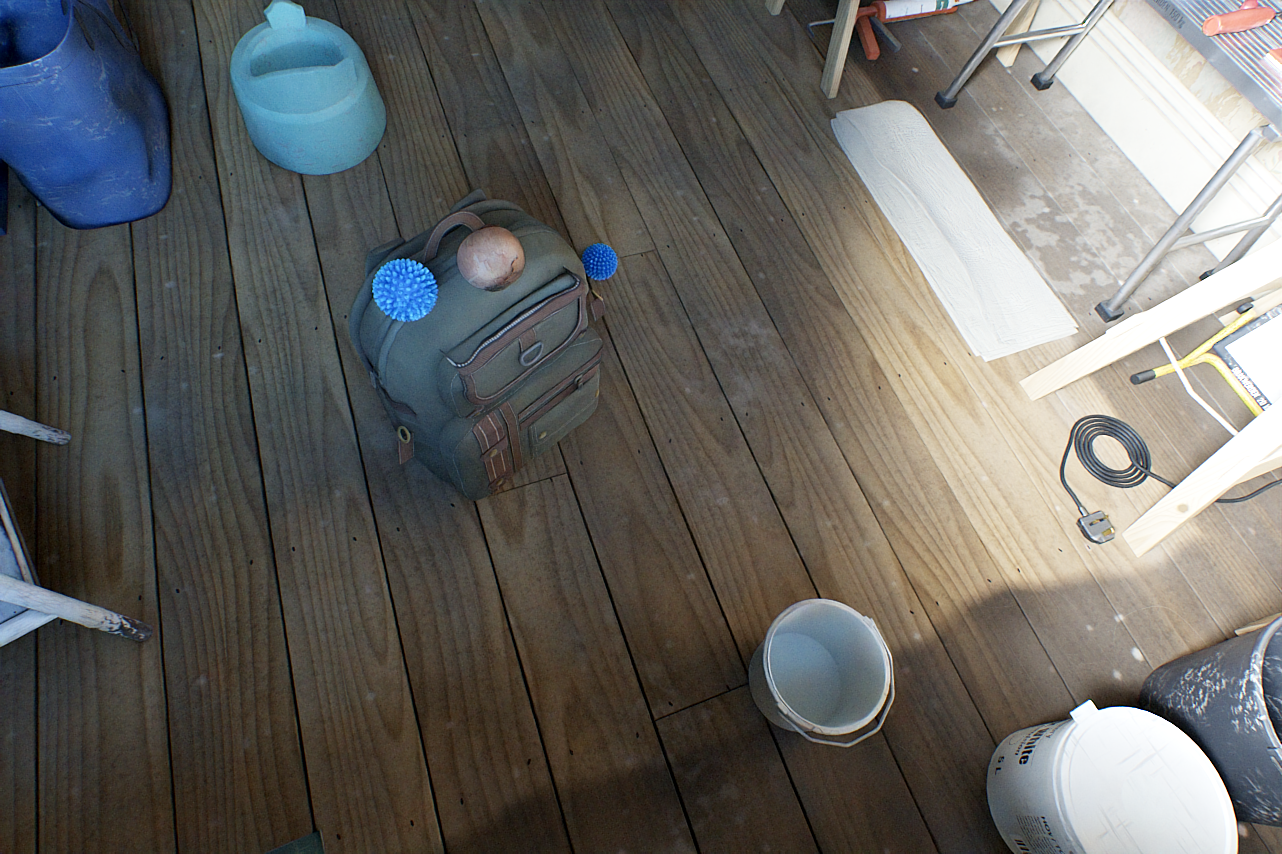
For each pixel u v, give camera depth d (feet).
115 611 3.362
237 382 3.971
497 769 3.220
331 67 4.277
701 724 3.395
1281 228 4.769
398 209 4.657
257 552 3.554
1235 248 4.826
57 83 3.577
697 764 3.313
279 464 3.776
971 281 4.666
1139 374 4.567
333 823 3.061
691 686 3.470
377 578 3.556
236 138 4.796
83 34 3.775
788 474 4.055
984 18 6.337
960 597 3.820
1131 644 3.797
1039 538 4.030
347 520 3.675
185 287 4.219
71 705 3.165
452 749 3.238
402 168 4.824
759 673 3.238
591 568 3.690
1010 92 5.885
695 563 3.759
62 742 3.097
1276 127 3.626
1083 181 5.468
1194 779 2.902
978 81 5.909
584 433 4.044
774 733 3.411
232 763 3.125
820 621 3.413
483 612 3.532
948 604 3.795
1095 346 3.919
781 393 4.302
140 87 4.495
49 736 3.103
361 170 4.778
